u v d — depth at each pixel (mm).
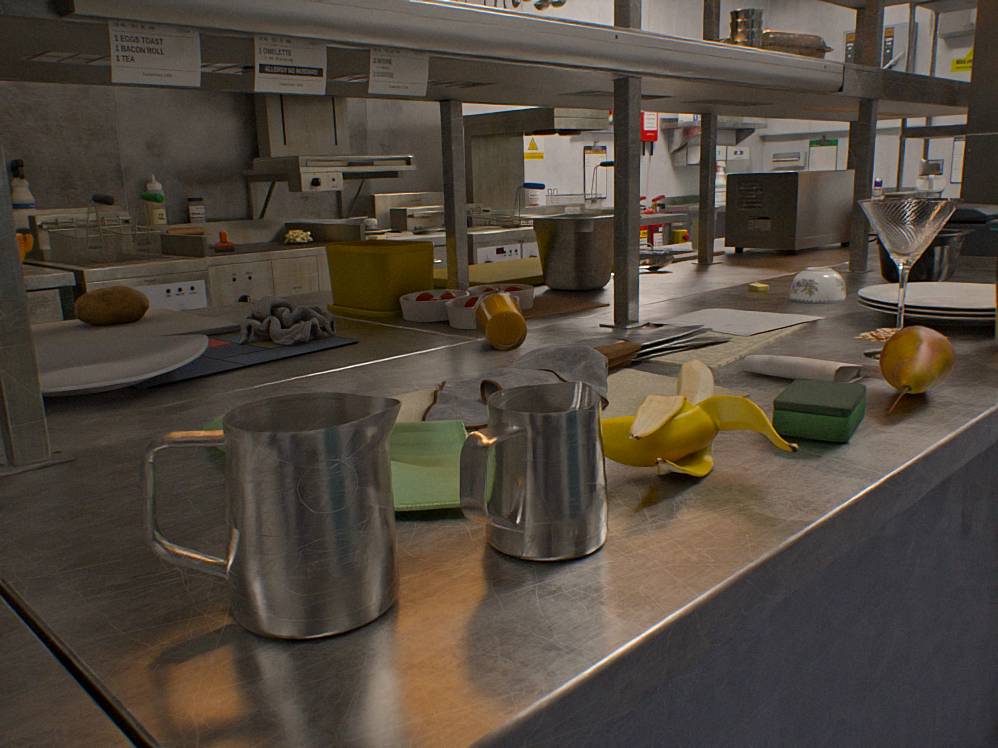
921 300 1330
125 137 3404
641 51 1177
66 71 997
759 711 661
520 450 508
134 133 3426
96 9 690
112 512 624
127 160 3422
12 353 708
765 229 2335
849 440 733
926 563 970
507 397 562
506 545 525
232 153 3728
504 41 997
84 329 1380
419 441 699
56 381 1019
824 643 734
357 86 1251
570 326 1331
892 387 903
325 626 437
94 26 729
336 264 1548
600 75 1212
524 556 520
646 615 454
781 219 2295
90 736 369
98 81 1097
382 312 1479
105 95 3329
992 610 1210
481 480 477
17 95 3117
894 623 922
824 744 768
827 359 1045
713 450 719
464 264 1573
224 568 460
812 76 1527
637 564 514
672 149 5944
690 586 485
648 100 1657
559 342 1206
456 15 942
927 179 3343
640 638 433
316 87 862
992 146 2057
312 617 435
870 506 625
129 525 599
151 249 3006
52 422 874
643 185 5835
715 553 525
